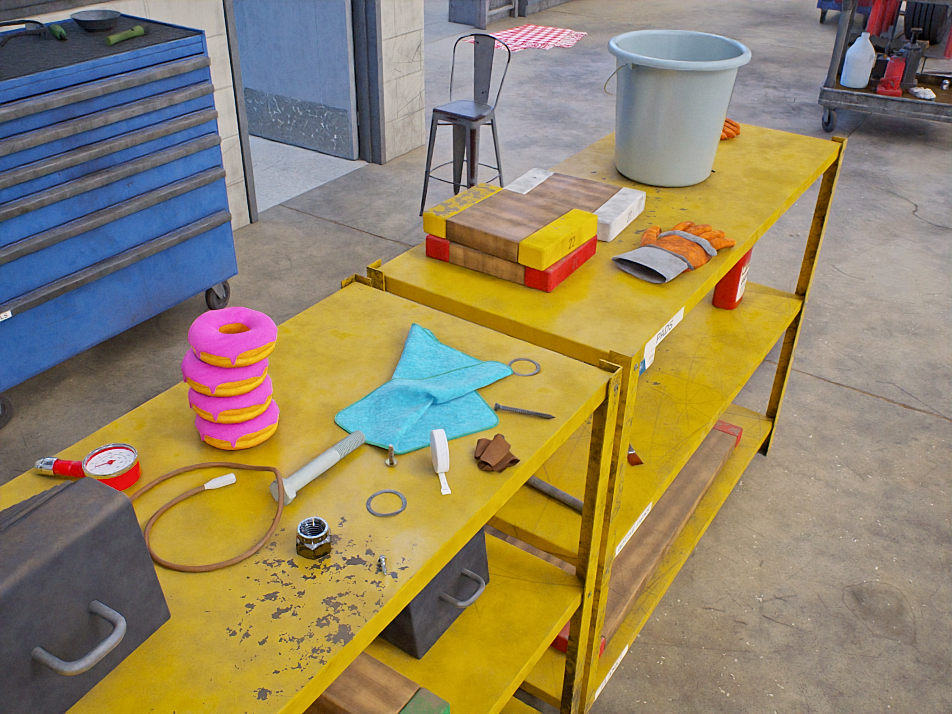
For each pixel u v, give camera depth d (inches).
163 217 111.14
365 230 153.87
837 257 148.18
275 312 129.38
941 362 121.09
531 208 61.77
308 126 183.90
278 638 34.13
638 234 65.97
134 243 108.71
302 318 54.69
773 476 100.17
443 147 190.21
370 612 35.29
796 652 79.60
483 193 63.88
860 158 189.14
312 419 45.99
